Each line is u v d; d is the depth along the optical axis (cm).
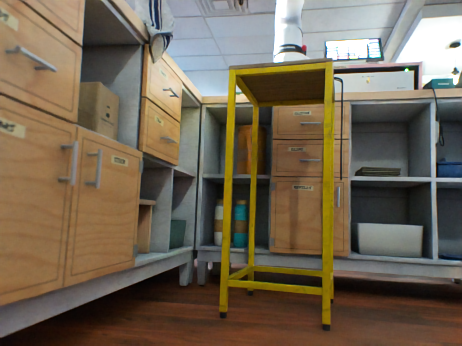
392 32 537.6
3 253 68.3
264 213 225.0
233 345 107.0
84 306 145.3
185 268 186.9
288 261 183.5
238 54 627.1
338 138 183.2
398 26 505.8
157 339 110.0
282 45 155.5
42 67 75.0
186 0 479.3
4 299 68.9
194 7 494.1
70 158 86.4
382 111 196.6
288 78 150.6
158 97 137.1
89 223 94.5
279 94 170.4
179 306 148.4
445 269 172.0
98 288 105.1
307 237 180.4
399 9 487.3
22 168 72.2
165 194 158.7
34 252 75.9
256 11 497.8
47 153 78.9
